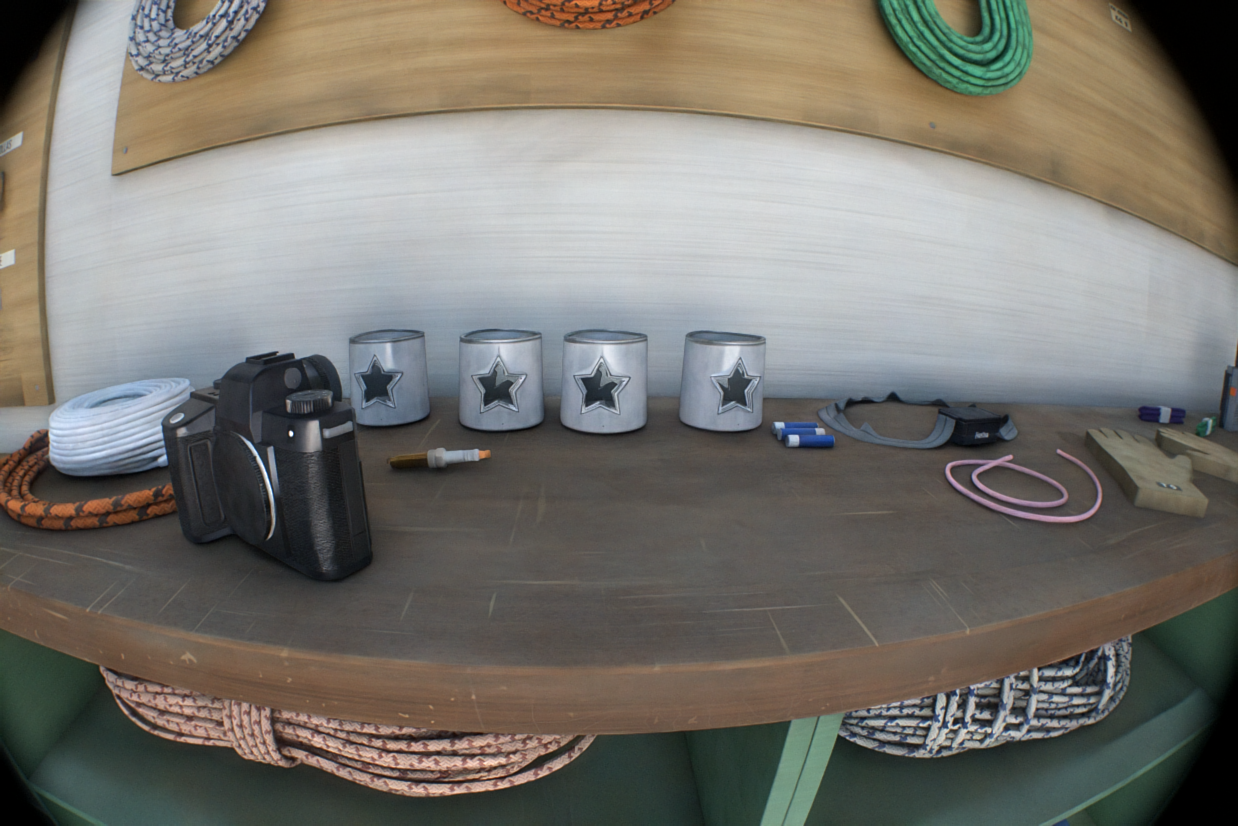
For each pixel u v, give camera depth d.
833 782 0.494
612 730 0.246
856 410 0.645
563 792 0.501
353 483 0.290
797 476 0.449
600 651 0.248
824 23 0.570
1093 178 0.621
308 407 0.272
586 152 0.630
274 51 0.549
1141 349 0.719
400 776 0.440
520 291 0.671
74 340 0.646
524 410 0.545
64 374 0.658
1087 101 0.585
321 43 0.553
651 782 0.514
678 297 0.680
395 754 0.434
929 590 0.283
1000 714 0.476
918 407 0.668
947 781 0.464
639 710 0.244
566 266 0.665
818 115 0.605
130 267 0.626
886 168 0.641
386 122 0.606
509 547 0.338
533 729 0.245
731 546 0.341
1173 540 0.296
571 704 0.241
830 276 0.678
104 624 0.227
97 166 0.577
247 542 0.299
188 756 0.460
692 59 0.584
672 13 0.566
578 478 0.442
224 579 0.279
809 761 0.300
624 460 0.481
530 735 0.470
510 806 0.480
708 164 0.638
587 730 0.246
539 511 0.386
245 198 0.618
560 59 0.580
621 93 0.594
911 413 0.639
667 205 0.650
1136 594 0.252
